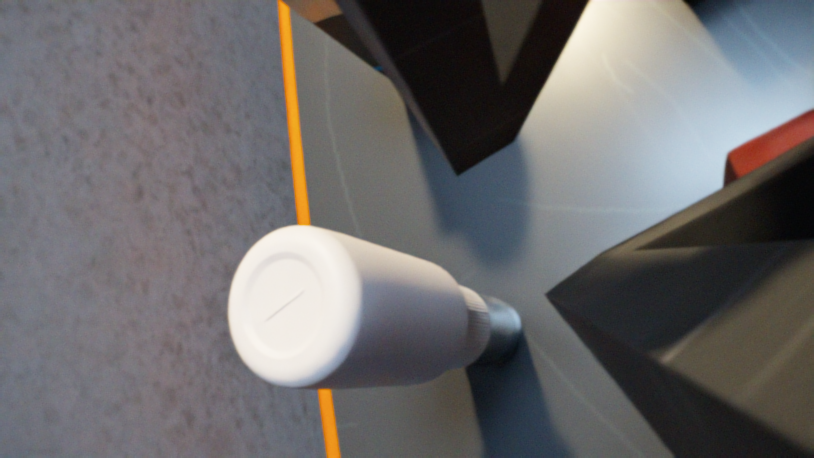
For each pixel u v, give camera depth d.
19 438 0.167
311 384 0.108
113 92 0.245
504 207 0.204
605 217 0.187
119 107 0.246
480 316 0.162
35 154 0.203
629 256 0.062
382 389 0.212
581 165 0.194
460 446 0.195
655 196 0.181
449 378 0.201
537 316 0.191
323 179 0.241
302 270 0.111
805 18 0.165
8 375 0.171
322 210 0.238
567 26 0.067
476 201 0.209
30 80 0.207
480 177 0.210
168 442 0.219
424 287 0.129
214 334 0.260
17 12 0.207
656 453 0.166
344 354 0.105
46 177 0.205
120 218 0.232
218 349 0.259
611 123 0.191
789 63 0.166
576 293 0.062
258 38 0.356
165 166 0.262
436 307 0.131
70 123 0.221
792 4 0.168
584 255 0.188
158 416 0.219
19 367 0.175
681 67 0.183
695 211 0.060
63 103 0.220
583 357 0.182
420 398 0.205
